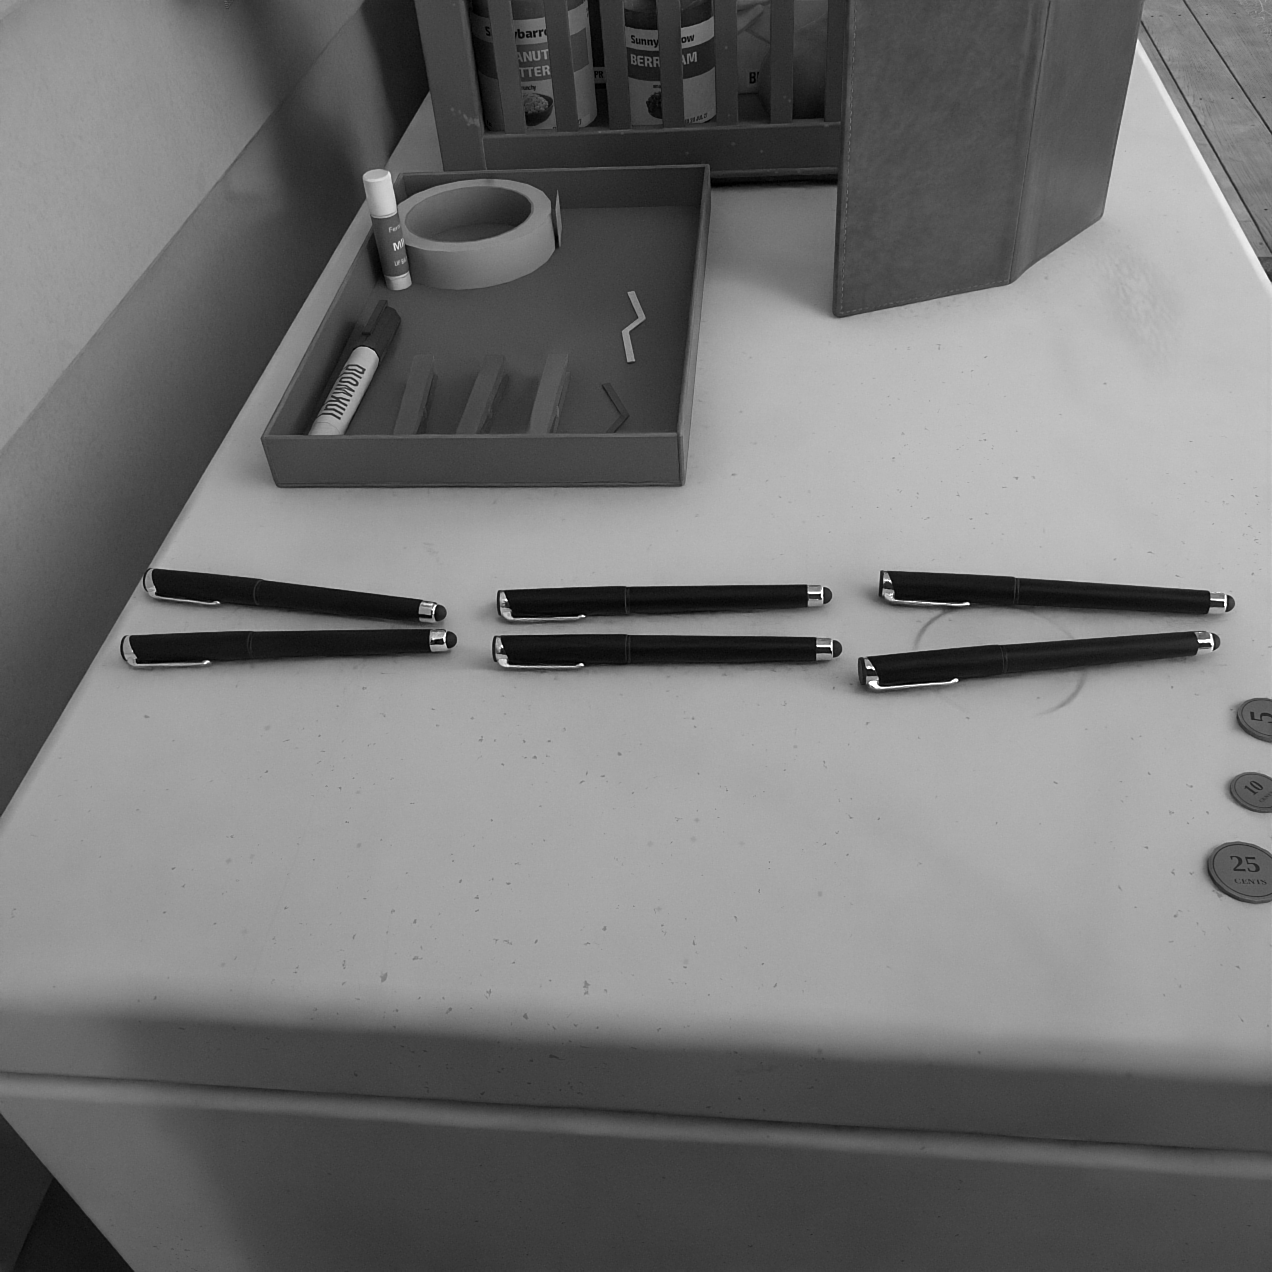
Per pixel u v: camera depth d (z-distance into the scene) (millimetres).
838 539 565
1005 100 649
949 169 665
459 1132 455
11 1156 673
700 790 464
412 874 445
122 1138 486
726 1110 424
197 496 622
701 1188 467
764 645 503
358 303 733
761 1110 422
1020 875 429
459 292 749
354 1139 467
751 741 481
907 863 435
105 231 746
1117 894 421
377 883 443
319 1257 550
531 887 438
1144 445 603
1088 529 560
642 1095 423
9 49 664
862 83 622
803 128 804
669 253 769
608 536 577
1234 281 710
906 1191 452
